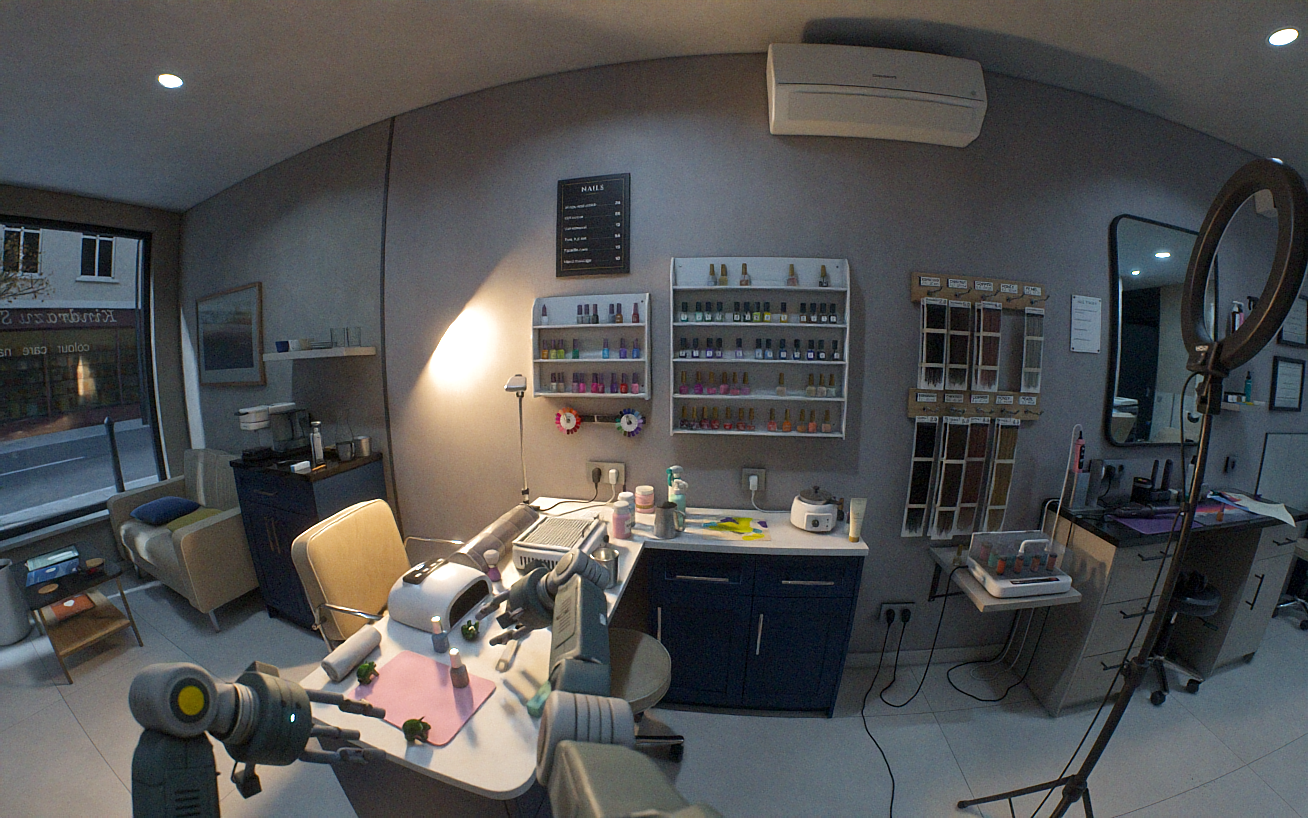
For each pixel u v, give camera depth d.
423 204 1.694
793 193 1.441
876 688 1.485
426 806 0.539
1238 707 0.719
